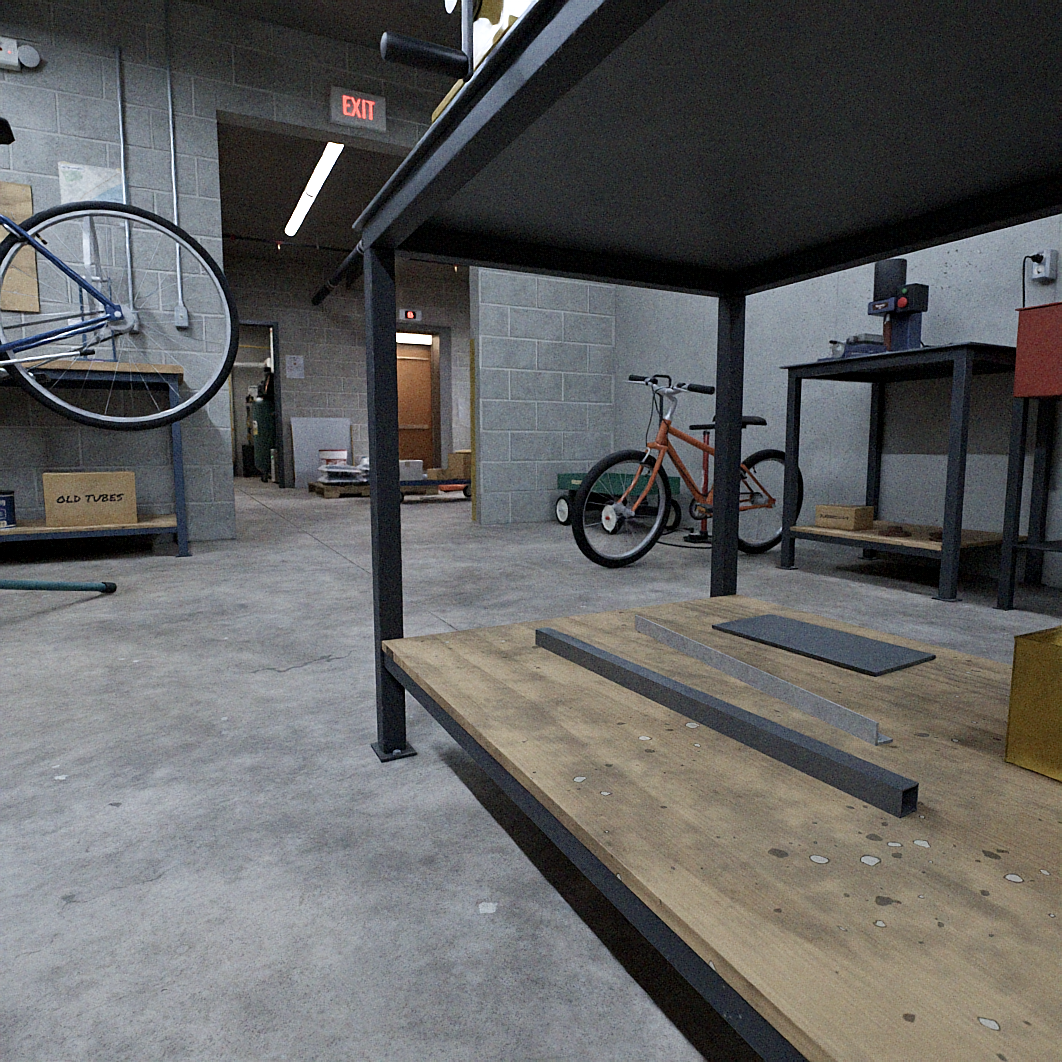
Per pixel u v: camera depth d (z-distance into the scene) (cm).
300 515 522.9
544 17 53.9
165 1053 57.3
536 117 63.2
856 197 94.3
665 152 80.1
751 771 65.7
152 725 126.4
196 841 88.9
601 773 65.4
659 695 83.1
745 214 101.5
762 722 71.1
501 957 68.6
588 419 486.4
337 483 705.8
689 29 56.2
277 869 83.1
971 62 60.6
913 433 295.0
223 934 71.8
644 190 92.0
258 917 74.5
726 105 68.9
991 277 262.8
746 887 48.2
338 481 703.8
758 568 290.4
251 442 1268.0
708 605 135.0
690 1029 59.9
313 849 87.3
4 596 236.9
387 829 92.0
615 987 64.7
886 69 62.0
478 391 448.0
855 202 96.2
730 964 41.1
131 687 146.6
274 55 371.3
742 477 310.4
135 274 352.5
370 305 105.0
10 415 334.5
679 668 96.5
